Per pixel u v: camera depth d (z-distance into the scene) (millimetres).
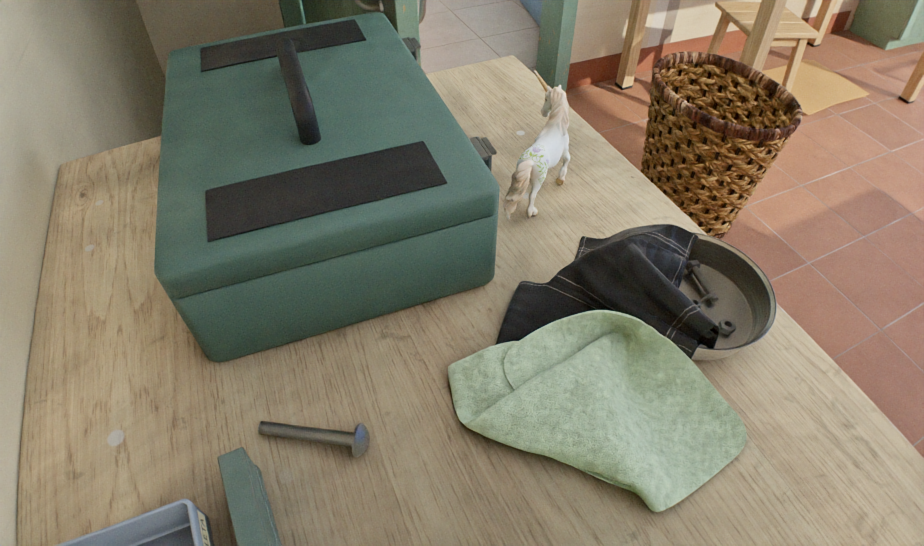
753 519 347
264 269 383
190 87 529
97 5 1037
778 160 2069
